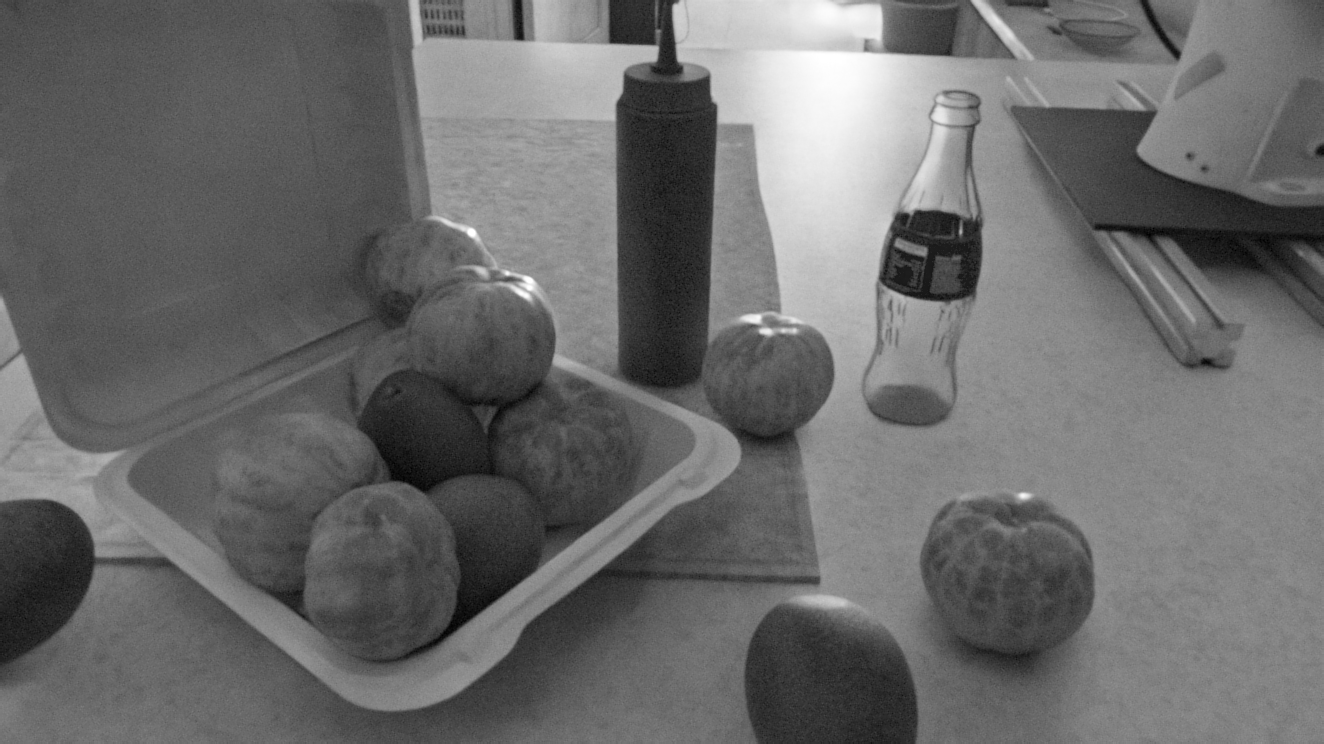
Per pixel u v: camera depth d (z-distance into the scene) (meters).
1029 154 0.954
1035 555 0.383
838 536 0.475
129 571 0.448
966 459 0.529
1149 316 0.667
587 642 0.415
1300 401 0.583
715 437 0.468
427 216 0.519
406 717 0.381
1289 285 0.702
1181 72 0.797
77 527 0.400
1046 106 0.992
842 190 0.866
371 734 0.375
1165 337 0.640
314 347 0.522
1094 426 0.558
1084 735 0.378
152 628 0.419
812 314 0.668
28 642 0.387
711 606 0.434
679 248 0.536
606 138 0.965
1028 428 0.555
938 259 0.504
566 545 0.459
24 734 0.373
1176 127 0.798
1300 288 0.688
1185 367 0.615
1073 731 0.380
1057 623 0.387
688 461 0.447
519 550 0.395
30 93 0.403
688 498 0.429
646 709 0.386
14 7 0.389
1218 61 0.760
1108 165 0.820
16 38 0.394
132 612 0.426
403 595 0.328
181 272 0.478
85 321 0.448
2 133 0.400
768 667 0.344
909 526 0.482
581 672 0.402
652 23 4.512
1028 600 0.379
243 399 0.490
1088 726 0.382
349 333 0.536
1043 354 0.626
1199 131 0.780
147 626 0.420
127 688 0.392
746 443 0.532
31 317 0.408
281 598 0.386
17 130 0.404
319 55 0.499
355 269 0.555
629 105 0.508
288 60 0.488
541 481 0.436
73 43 0.410
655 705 0.388
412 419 0.399
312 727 0.377
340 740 0.372
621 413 0.462
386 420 0.399
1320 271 0.666
